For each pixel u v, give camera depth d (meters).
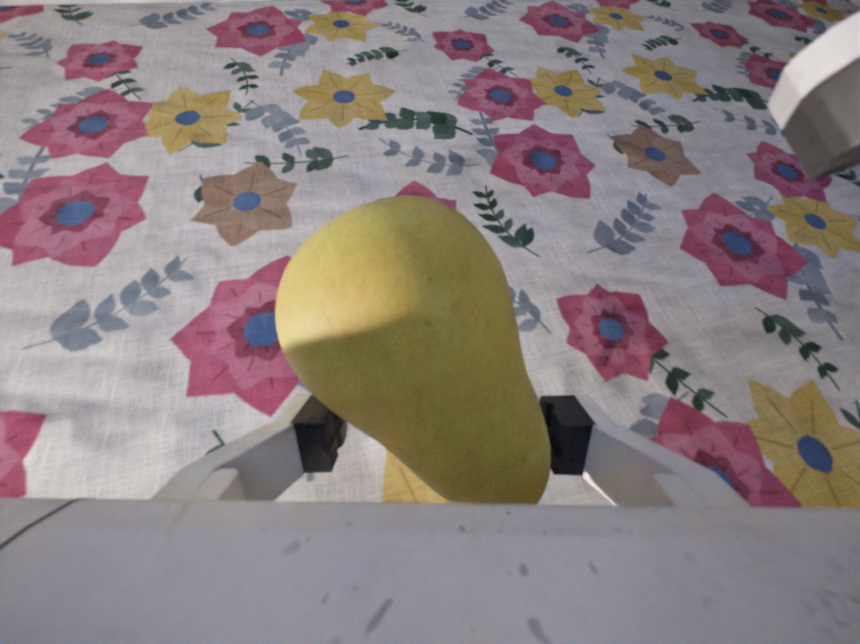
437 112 0.331
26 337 0.199
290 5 0.407
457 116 0.331
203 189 0.262
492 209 0.276
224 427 0.185
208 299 0.219
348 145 0.299
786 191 0.317
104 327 0.205
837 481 0.197
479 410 0.066
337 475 0.178
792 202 0.310
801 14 0.517
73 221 0.239
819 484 0.195
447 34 0.404
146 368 0.196
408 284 0.057
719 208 0.298
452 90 0.351
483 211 0.275
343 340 0.060
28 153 0.266
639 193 0.299
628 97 0.371
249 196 0.263
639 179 0.308
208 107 0.308
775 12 0.513
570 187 0.296
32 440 0.175
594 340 0.227
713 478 0.061
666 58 0.419
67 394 0.186
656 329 0.235
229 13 0.388
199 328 0.210
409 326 0.058
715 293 0.254
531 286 0.244
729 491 0.058
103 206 0.247
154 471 0.173
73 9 0.366
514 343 0.074
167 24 0.367
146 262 0.229
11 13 0.354
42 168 0.260
